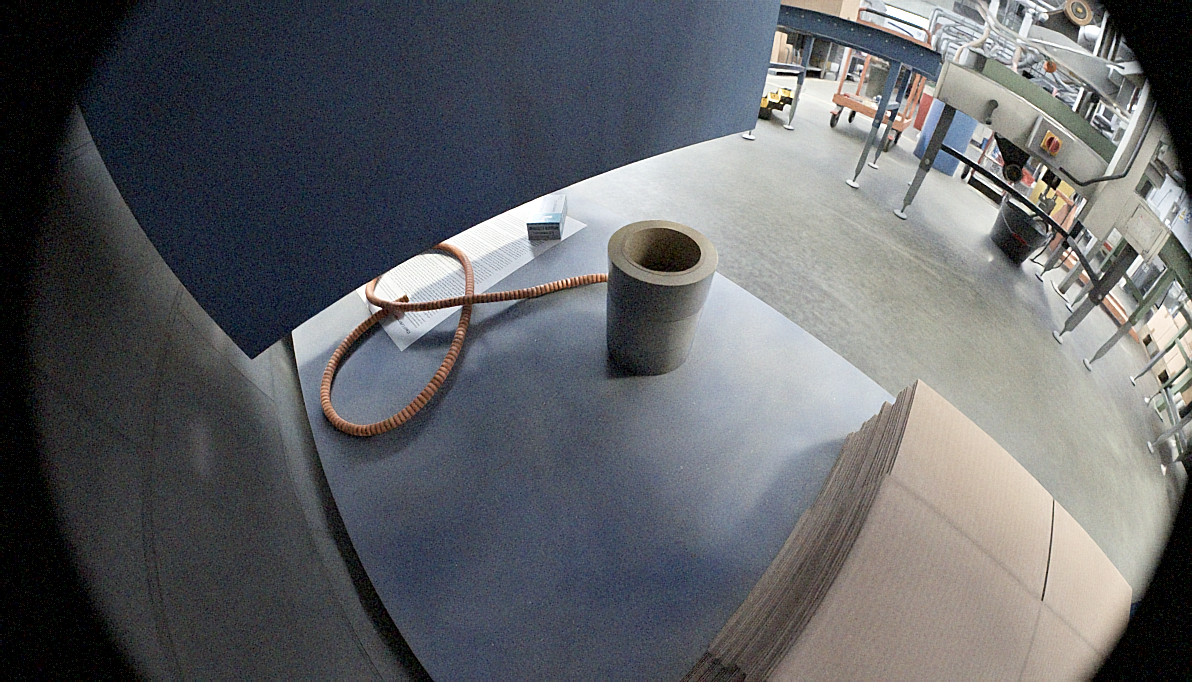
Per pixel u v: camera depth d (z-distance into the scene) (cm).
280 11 6.9
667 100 28.5
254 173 10.8
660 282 30.4
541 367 42.3
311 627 15.6
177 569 7.6
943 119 78.1
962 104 67.9
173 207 7.9
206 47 5.3
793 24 101.4
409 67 13.6
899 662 11.4
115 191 9.7
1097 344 71.8
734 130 39.1
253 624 10.6
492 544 28.8
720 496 32.5
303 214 14.2
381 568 25.7
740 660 16.5
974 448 20.6
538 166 24.3
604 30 19.6
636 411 38.8
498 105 18.9
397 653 22.6
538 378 41.3
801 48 507.9
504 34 15.7
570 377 41.5
